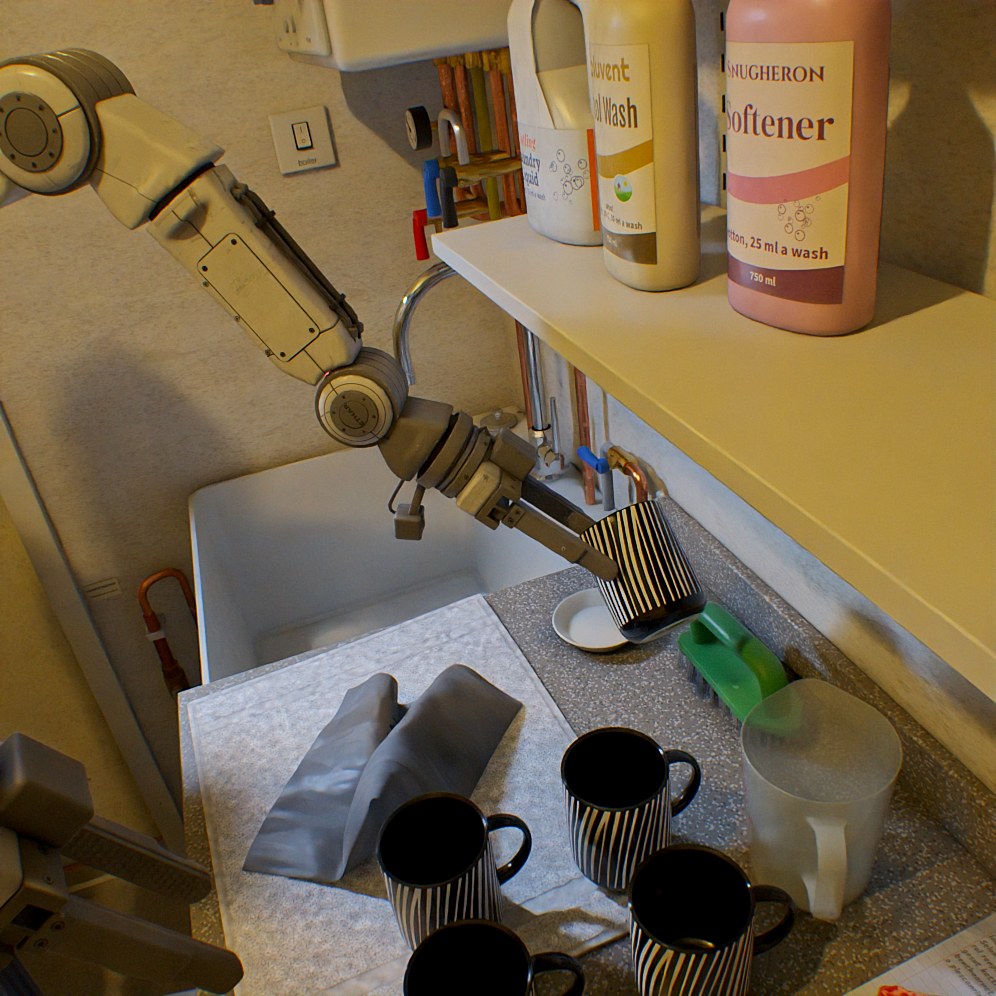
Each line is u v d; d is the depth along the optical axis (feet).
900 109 1.882
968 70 1.682
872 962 2.050
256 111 4.255
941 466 1.238
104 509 4.879
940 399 1.408
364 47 2.795
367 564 5.420
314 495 5.130
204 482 5.002
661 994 1.907
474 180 3.263
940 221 1.870
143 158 1.982
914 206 1.930
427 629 3.338
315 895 2.407
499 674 3.069
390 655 3.236
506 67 3.133
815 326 1.666
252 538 5.111
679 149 1.859
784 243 1.636
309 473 5.067
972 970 1.994
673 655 3.060
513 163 3.293
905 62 1.828
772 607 2.923
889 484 1.217
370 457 5.149
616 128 1.898
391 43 2.816
